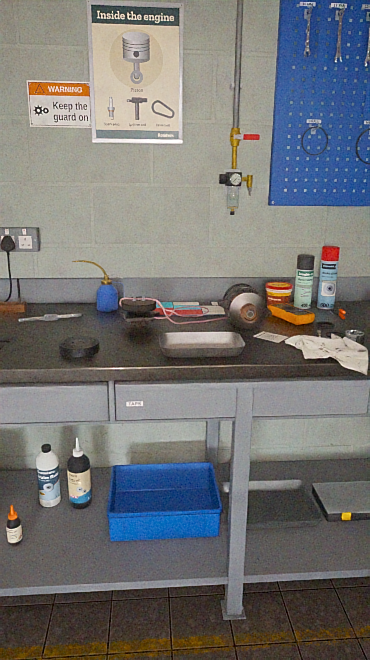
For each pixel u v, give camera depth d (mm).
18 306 1810
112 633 1571
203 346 1461
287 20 1705
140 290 1956
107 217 1880
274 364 1351
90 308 1881
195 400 1397
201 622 1614
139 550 1697
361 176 1881
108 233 1897
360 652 1519
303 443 2242
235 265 1974
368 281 2021
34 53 1700
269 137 1842
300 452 2252
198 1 1694
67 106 1754
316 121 1809
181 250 1940
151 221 1897
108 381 1359
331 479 2107
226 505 1930
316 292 2017
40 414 1371
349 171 1872
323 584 1770
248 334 1599
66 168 1817
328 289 1887
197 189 1876
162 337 1465
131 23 1692
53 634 1565
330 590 1744
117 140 1792
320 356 1380
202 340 1484
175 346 1458
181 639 1554
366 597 1717
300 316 1685
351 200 1904
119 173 1837
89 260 1922
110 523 1713
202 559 1661
